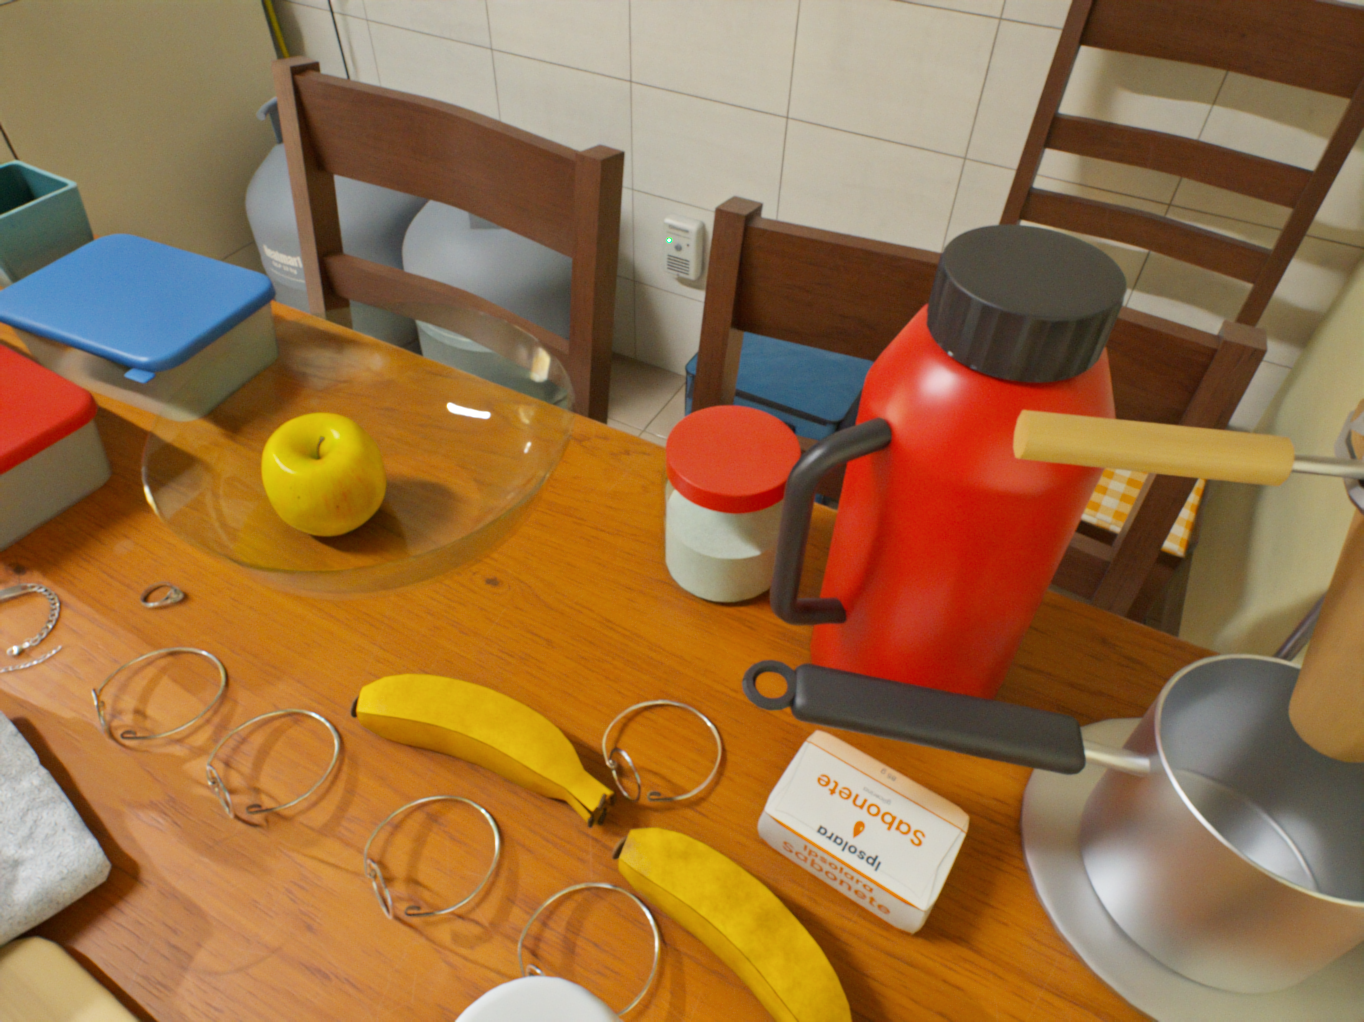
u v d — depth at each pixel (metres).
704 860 0.432
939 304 0.370
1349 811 0.431
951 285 0.357
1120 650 0.563
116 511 0.627
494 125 0.765
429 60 1.790
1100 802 0.446
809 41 1.419
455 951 0.431
